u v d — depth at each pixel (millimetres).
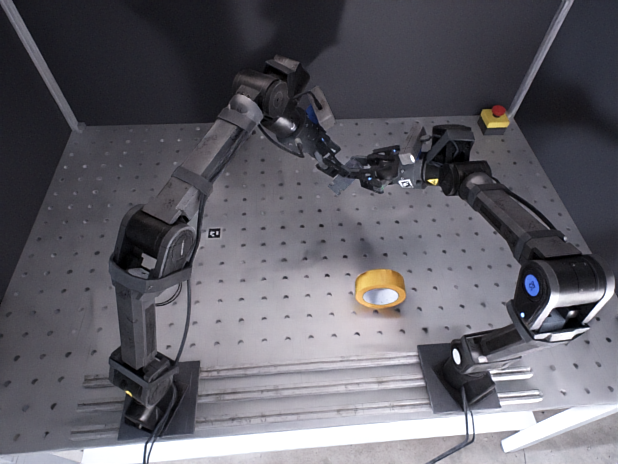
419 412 820
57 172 1177
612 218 994
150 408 721
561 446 1502
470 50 1199
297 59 1176
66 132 1250
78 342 883
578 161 1098
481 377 762
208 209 1114
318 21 1094
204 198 577
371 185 832
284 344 895
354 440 1282
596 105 1027
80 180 1174
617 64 959
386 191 1174
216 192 1151
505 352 616
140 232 548
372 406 806
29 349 871
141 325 590
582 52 1066
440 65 1230
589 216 1068
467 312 955
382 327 926
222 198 1139
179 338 896
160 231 542
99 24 1054
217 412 808
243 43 1125
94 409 787
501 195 632
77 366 853
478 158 1269
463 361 712
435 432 1303
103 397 818
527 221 567
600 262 488
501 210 595
